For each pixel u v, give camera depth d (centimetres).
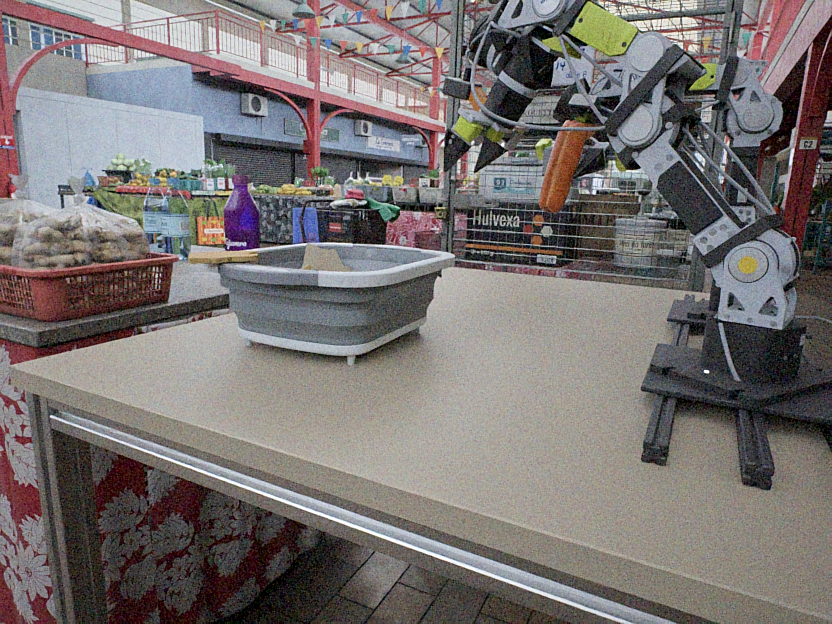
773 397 54.6
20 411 91.5
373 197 584.0
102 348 73.9
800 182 802.7
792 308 62.0
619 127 64.6
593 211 260.6
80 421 64.3
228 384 62.4
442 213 227.6
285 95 1806.1
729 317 60.0
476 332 89.5
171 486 112.4
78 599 72.0
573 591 39.3
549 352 79.7
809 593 32.1
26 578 98.2
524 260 227.9
